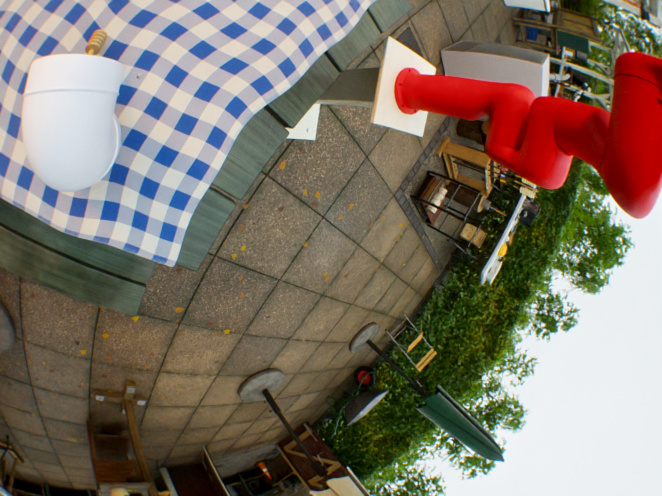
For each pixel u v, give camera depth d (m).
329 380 3.103
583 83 1.721
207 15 0.173
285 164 1.161
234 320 1.463
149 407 1.287
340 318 2.316
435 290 4.090
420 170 1.931
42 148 0.073
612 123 0.089
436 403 2.004
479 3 1.216
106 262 0.462
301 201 1.351
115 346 0.946
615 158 0.096
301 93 0.320
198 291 1.191
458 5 1.128
